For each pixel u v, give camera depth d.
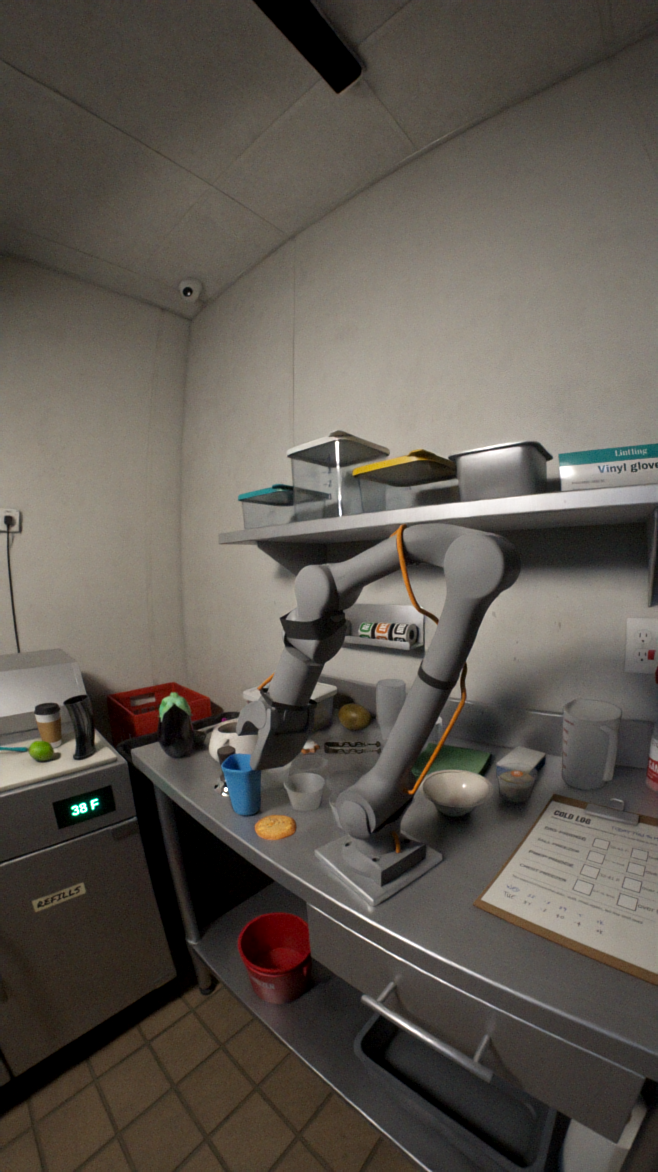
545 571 0.804
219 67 0.627
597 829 0.486
